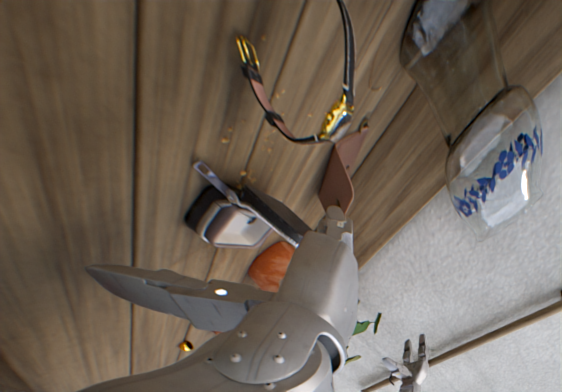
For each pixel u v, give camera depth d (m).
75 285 0.179
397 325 0.734
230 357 0.083
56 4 0.083
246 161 0.209
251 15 0.128
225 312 0.125
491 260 0.534
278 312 0.105
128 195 0.155
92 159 0.126
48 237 0.140
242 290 0.129
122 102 0.117
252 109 0.173
